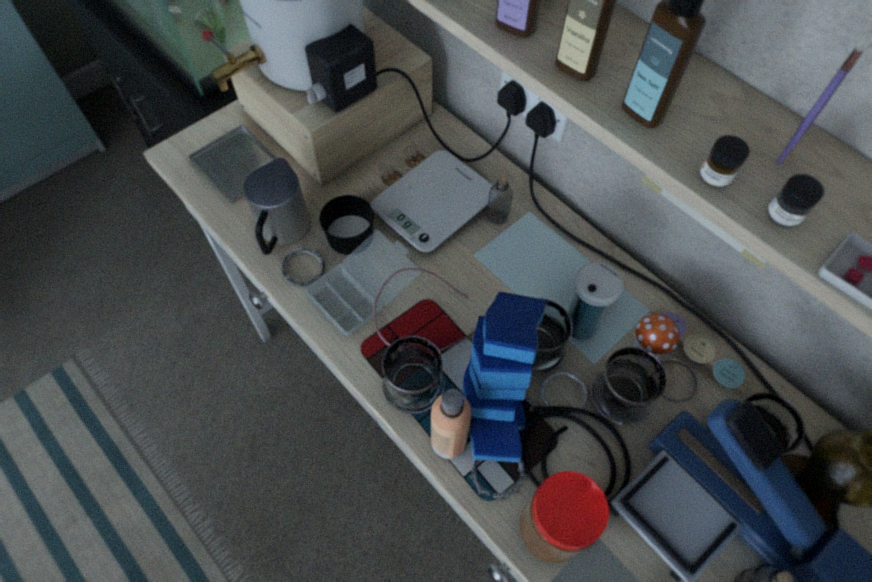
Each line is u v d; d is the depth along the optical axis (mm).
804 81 687
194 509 1610
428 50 1198
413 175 1131
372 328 999
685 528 809
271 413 1738
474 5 803
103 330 1859
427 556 1559
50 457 1670
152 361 1812
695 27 588
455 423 771
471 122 1234
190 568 1539
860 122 668
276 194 1089
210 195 1128
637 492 831
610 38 774
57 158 2084
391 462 1673
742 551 839
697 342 975
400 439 911
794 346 934
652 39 625
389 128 1163
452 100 1238
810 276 606
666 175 669
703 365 972
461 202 1102
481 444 850
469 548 1569
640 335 908
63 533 1576
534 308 820
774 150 686
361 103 1062
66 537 1572
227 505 1615
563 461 897
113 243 2012
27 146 1995
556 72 743
